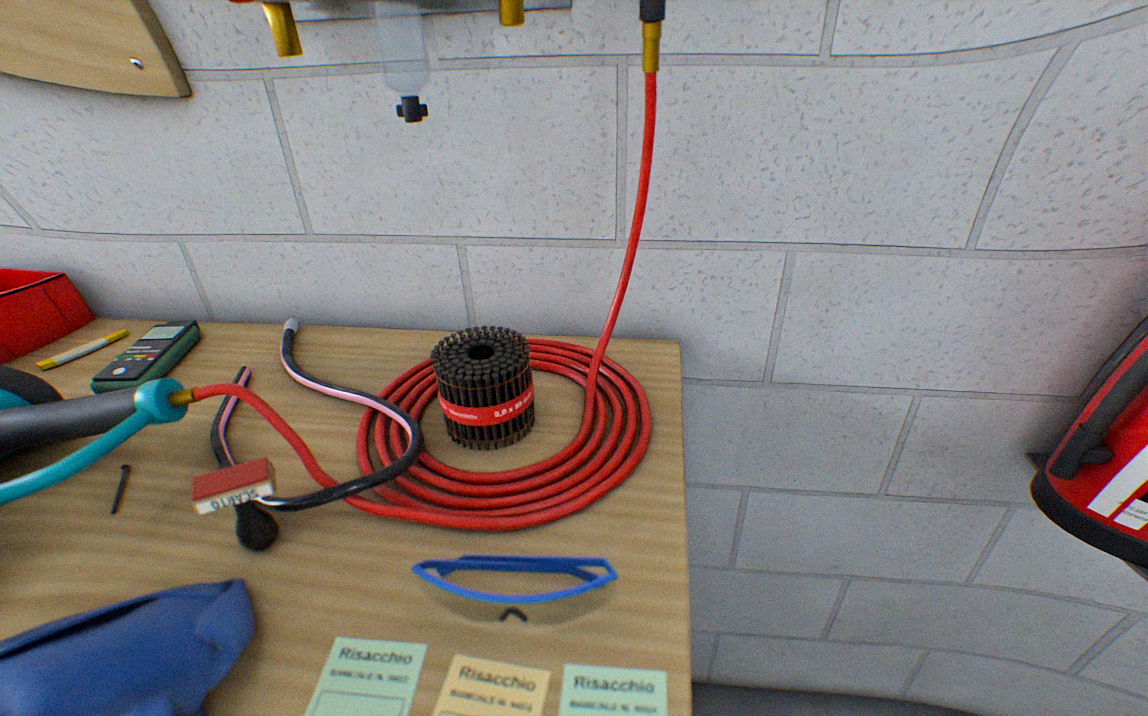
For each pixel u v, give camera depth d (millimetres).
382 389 692
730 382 811
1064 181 611
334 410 663
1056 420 775
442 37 611
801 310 735
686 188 668
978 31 548
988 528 903
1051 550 911
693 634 1164
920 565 970
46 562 504
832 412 817
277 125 687
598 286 753
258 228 771
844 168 632
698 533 993
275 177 726
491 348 596
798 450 863
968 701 1176
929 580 988
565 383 689
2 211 810
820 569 1006
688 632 431
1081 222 632
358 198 728
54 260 845
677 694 393
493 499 530
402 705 392
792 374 790
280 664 418
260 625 444
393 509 511
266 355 763
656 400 656
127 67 651
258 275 813
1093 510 674
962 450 824
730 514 957
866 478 876
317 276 801
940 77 570
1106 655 1024
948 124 592
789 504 927
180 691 371
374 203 729
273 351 771
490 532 513
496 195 703
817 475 886
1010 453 816
